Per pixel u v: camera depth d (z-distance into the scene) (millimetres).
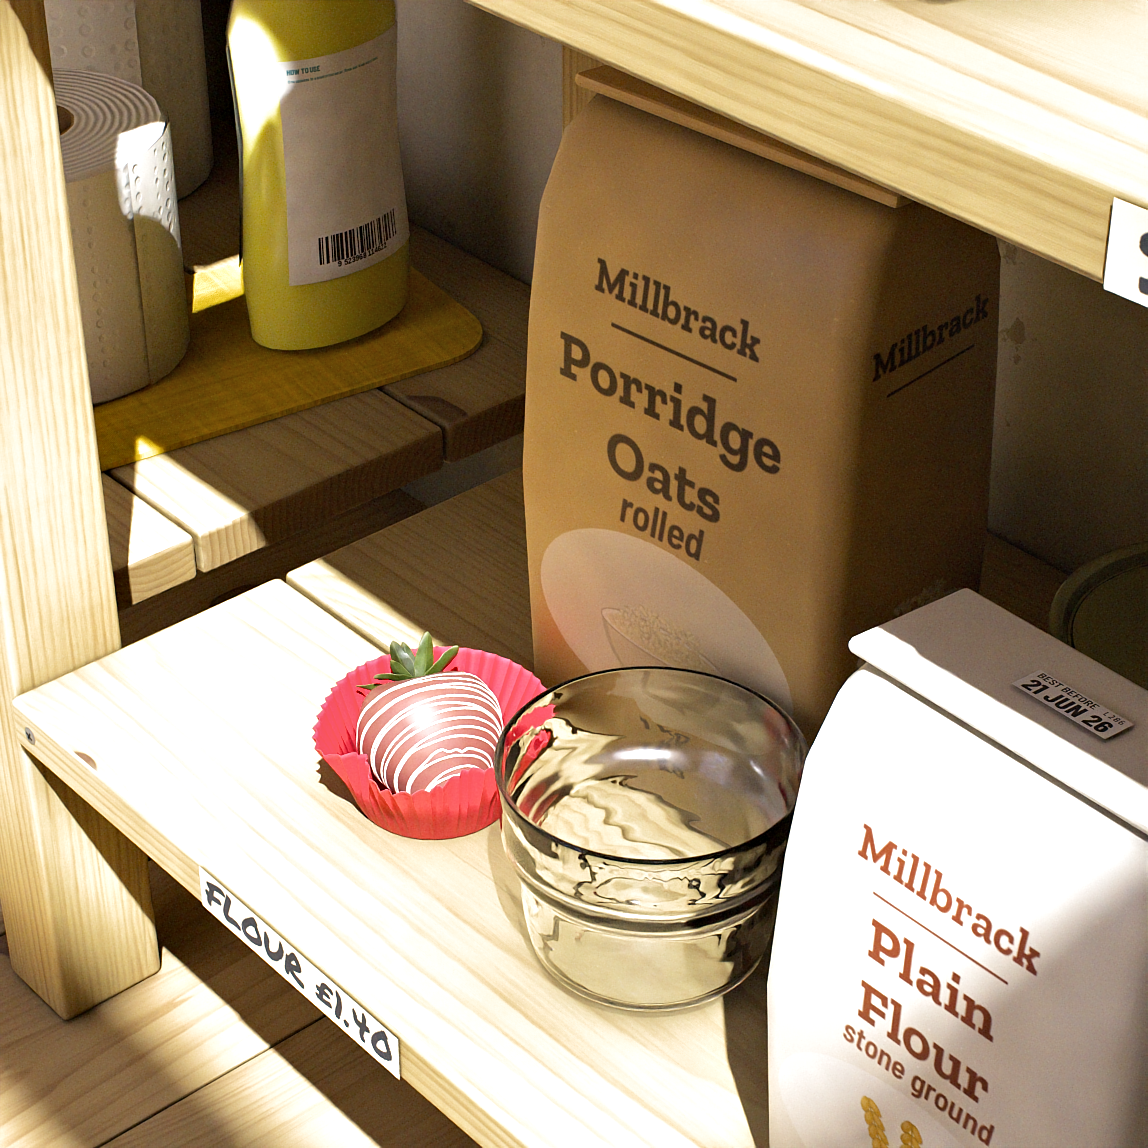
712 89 479
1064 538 926
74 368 825
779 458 709
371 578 924
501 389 1038
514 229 1112
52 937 931
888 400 699
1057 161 422
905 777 576
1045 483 923
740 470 722
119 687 869
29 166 781
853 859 591
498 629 898
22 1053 942
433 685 797
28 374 814
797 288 686
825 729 594
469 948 762
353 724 828
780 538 721
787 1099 648
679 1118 705
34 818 899
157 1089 927
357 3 987
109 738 846
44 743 856
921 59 455
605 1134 700
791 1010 628
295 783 826
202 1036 949
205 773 831
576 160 733
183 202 1181
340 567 930
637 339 732
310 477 982
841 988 609
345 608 908
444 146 1128
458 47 1093
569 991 746
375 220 1038
